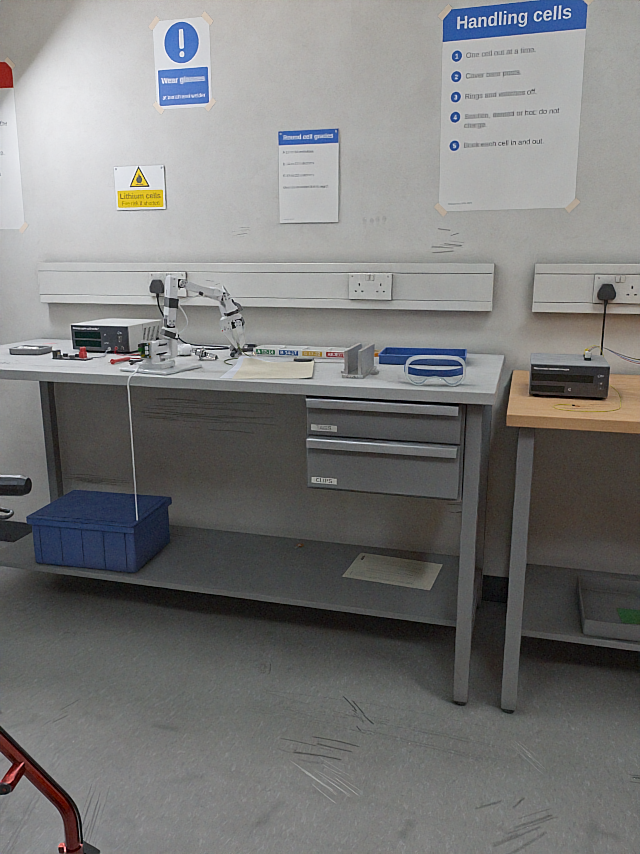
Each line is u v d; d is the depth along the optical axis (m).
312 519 2.726
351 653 2.267
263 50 2.383
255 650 2.285
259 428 2.700
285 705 2.007
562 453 2.418
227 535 2.745
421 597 2.248
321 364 2.181
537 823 1.591
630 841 1.542
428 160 2.321
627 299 2.202
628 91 2.127
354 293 2.427
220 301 2.151
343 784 1.708
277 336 2.597
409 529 2.629
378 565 2.477
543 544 2.507
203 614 2.513
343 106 2.355
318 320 2.542
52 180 2.698
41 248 2.776
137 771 1.752
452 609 2.173
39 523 2.446
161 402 2.788
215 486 2.808
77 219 2.707
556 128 2.200
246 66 2.410
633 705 2.005
